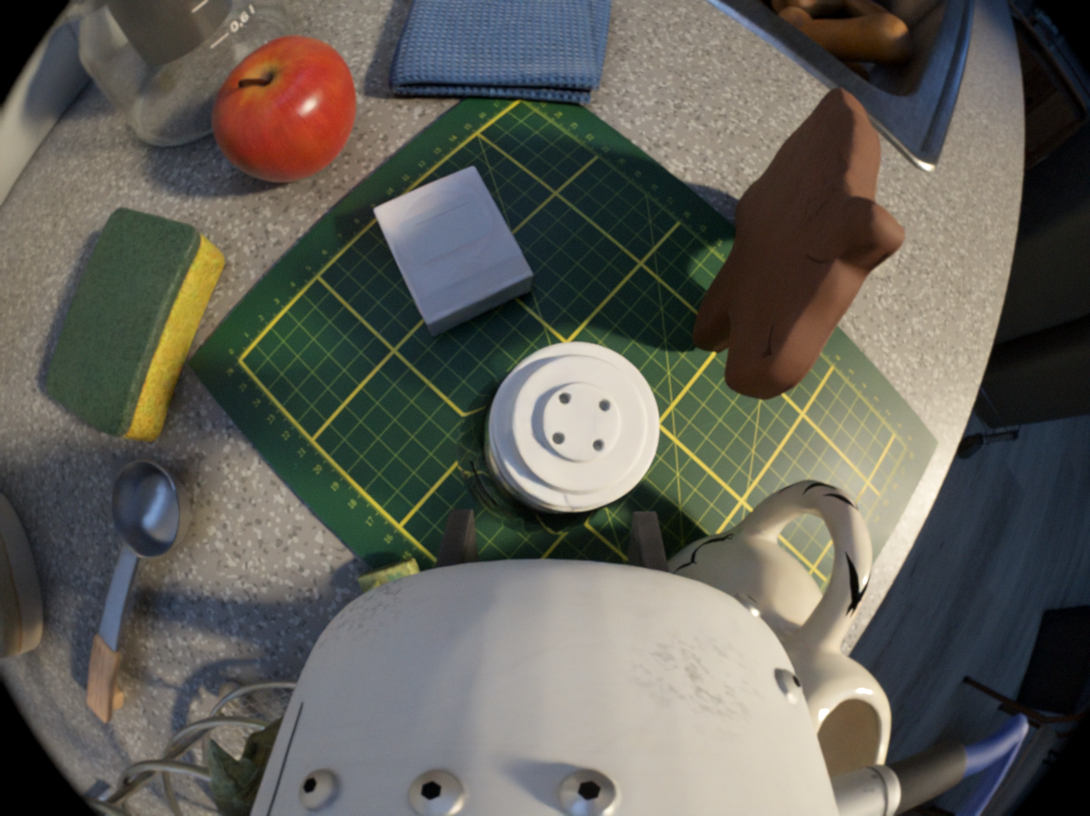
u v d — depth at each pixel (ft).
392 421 0.656
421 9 0.735
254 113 0.518
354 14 0.775
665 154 0.777
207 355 0.640
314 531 0.629
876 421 0.730
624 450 0.327
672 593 0.199
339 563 0.626
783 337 0.391
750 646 0.184
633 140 0.775
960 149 0.896
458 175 0.661
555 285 0.709
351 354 0.664
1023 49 2.420
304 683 0.178
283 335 0.658
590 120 0.763
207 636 0.582
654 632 0.174
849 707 0.390
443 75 0.705
